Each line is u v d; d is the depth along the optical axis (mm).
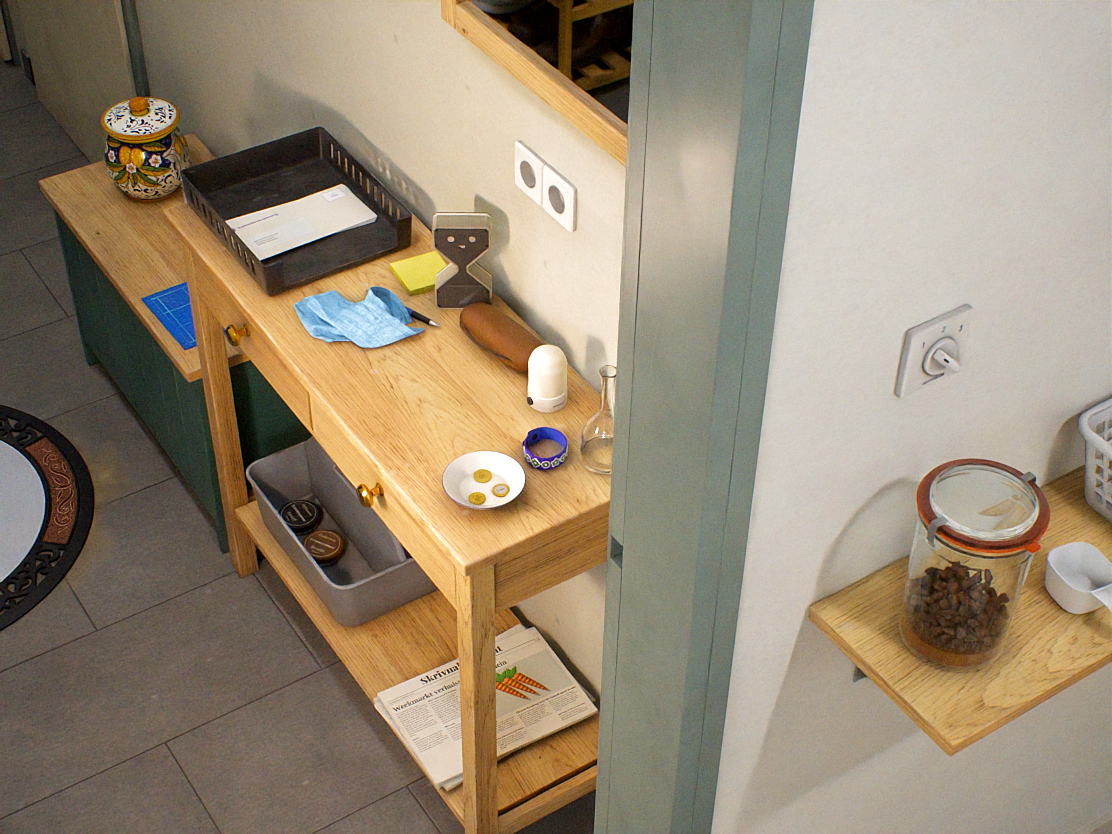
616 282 2257
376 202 2696
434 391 2385
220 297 2666
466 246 2448
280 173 2779
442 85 2483
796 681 1908
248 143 3284
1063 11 1480
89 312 3486
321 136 2790
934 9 1383
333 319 2473
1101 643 1787
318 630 3119
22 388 3612
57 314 3801
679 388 1541
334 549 2989
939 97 1452
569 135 2221
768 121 1330
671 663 1761
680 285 1475
